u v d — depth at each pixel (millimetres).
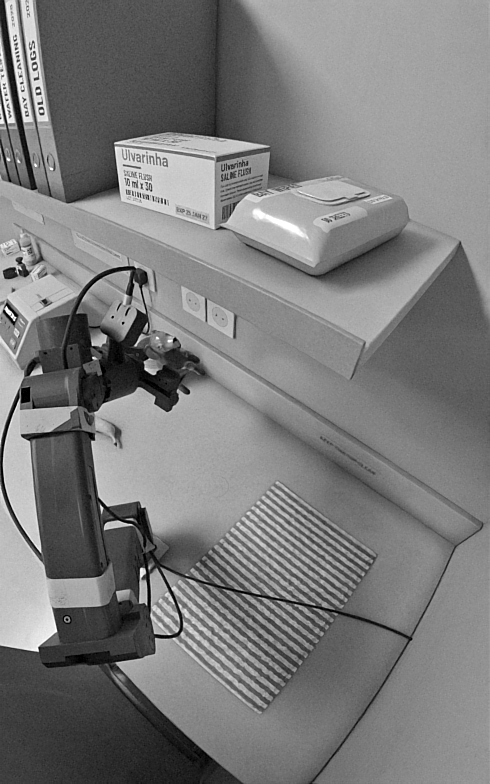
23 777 256
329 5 296
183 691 468
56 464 288
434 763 221
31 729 367
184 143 329
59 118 328
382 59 309
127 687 980
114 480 737
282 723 436
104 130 381
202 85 443
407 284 286
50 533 267
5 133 422
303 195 285
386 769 272
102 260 1054
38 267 1255
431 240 367
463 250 387
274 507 711
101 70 326
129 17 301
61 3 238
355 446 711
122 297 1065
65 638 237
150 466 767
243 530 674
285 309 234
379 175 406
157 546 636
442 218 383
